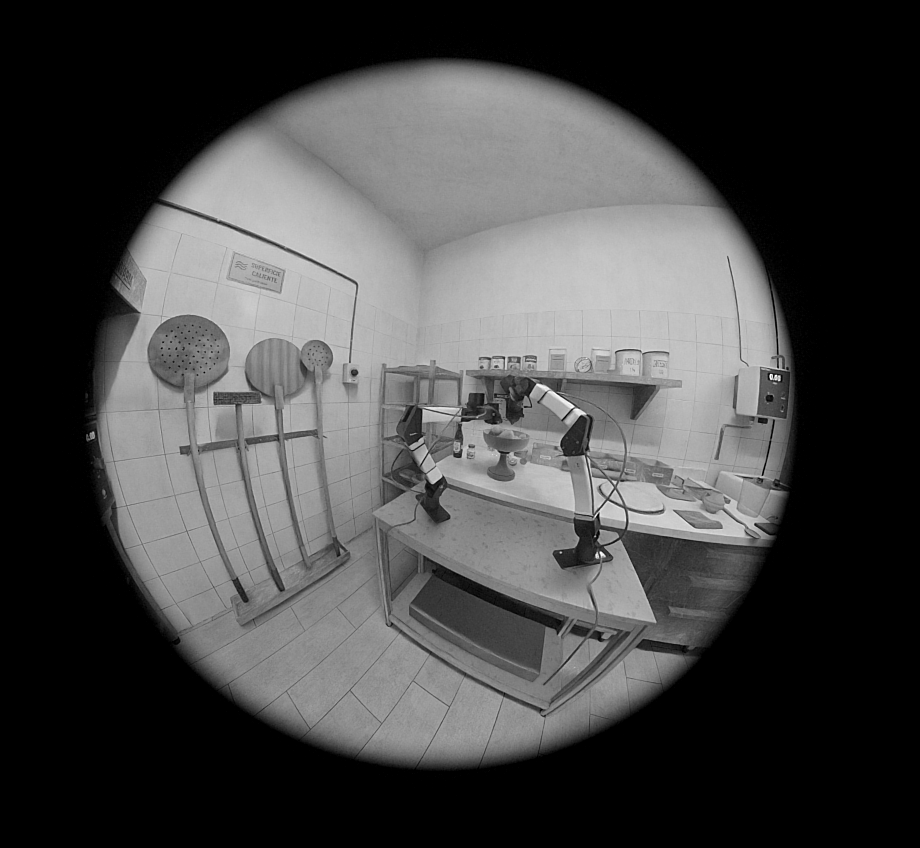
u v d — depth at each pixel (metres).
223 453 0.621
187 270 0.376
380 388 1.502
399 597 0.789
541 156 0.614
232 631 0.420
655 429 0.860
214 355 0.542
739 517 0.312
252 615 0.490
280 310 0.777
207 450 0.556
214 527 0.506
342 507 1.255
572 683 0.270
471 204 1.085
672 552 0.404
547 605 0.319
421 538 0.529
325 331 1.029
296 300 0.837
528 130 0.478
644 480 0.769
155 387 0.366
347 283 1.088
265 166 0.435
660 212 0.612
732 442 0.560
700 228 0.483
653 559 0.458
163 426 0.401
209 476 0.562
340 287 1.051
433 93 0.339
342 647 0.550
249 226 0.519
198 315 0.465
